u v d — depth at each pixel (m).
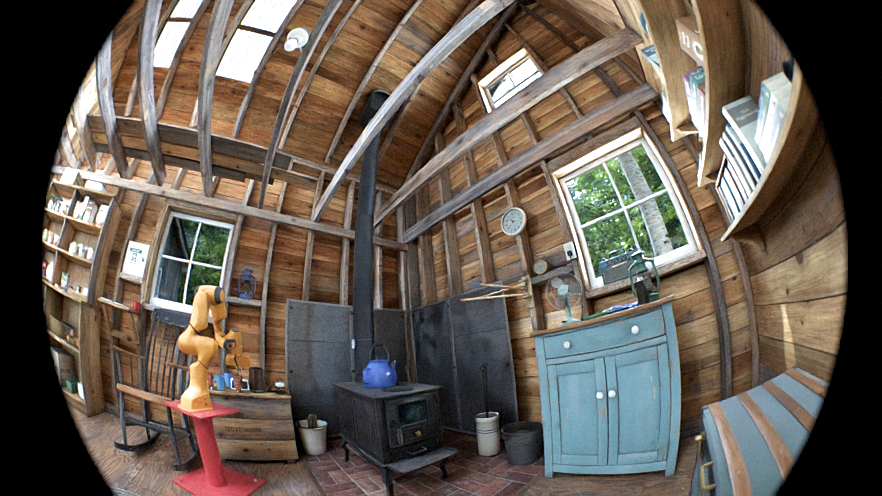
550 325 1.699
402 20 1.897
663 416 0.622
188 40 0.748
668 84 0.538
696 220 0.892
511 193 2.015
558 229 1.774
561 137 1.619
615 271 1.283
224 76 1.386
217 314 1.055
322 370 1.907
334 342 2.078
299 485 0.845
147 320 0.943
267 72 1.654
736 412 0.232
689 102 0.465
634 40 0.694
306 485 0.867
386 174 3.151
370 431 1.066
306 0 1.313
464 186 2.667
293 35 0.653
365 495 0.876
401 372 2.442
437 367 2.262
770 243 0.338
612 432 0.777
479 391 1.847
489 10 0.714
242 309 1.701
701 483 0.140
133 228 0.895
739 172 0.342
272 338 1.825
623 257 1.254
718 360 0.725
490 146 2.457
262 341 1.644
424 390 1.235
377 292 2.647
